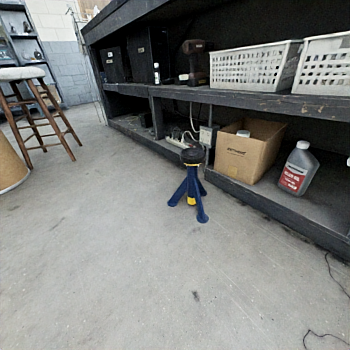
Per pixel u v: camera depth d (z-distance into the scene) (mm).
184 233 712
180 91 923
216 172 914
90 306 519
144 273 588
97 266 623
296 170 667
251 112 1288
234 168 824
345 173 812
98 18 1267
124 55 1534
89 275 598
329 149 1000
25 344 457
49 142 1854
